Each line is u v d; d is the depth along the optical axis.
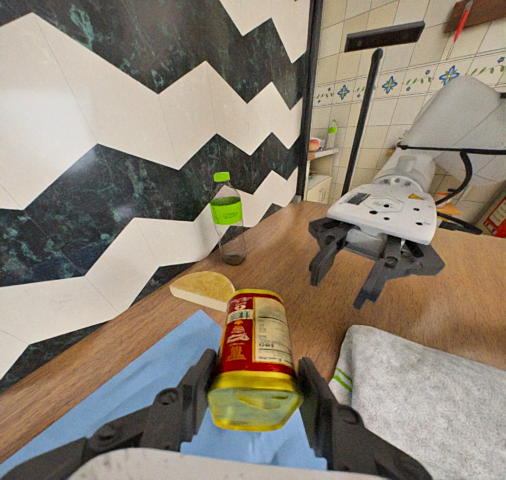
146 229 0.295
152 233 0.306
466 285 0.294
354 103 1.109
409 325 0.244
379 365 0.178
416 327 0.240
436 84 0.842
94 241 0.237
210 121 0.311
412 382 0.161
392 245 0.143
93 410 0.185
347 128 1.215
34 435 0.167
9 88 0.137
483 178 0.175
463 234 0.440
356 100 1.093
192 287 0.311
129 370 0.223
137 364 0.229
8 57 0.130
